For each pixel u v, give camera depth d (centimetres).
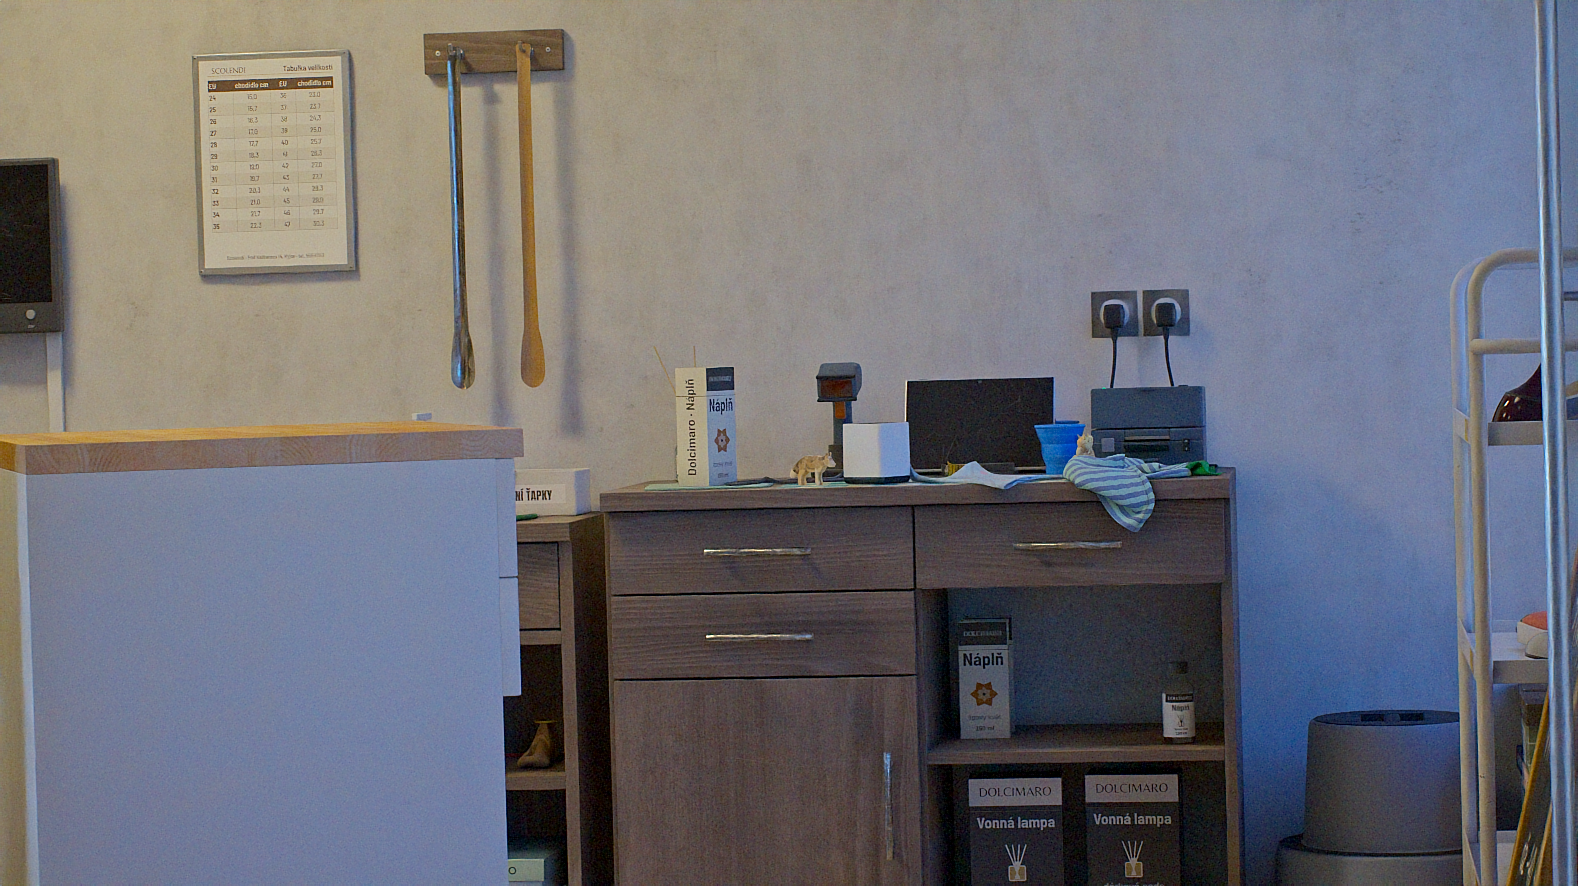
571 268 696.0
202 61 701.7
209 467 526.9
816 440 691.5
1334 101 678.7
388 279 700.2
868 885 644.9
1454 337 621.0
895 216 688.7
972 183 686.8
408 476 534.1
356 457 532.1
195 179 704.0
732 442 658.3
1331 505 680.8
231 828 528.5
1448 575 678.7
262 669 529.2
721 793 647.4
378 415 701.1
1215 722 681.7
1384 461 679.5
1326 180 679.3
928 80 687.3
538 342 691.7
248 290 703.4
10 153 708.1
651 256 694.2
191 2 703.1
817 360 691.1
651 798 648.9
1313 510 681.2
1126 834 659.5
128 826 524.8
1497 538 677.5
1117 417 660.0
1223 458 682.9
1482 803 548.9
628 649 648.6
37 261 701.4
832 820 645.3
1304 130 679.5
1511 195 675.5
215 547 527.3
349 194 699.2
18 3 707.1
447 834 536.4
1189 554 636.8
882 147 688.6
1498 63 675.1
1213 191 681.7
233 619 528.1
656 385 694.8
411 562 534.4
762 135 691.2
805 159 690.3
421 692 535.1
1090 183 684.3
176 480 525.7
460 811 536.8
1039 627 686.1
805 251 690.8
